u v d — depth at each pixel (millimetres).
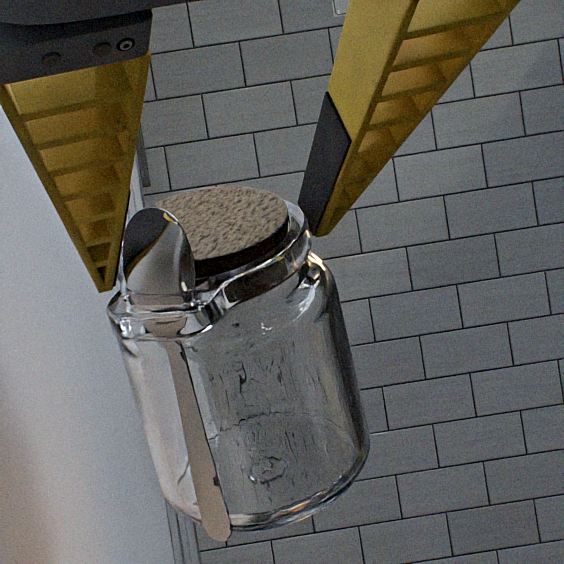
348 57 407
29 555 456
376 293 2644
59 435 574
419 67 408
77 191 388
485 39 395
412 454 2661
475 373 2658
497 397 2661
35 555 468
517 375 2660
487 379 2659
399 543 2669
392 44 380
